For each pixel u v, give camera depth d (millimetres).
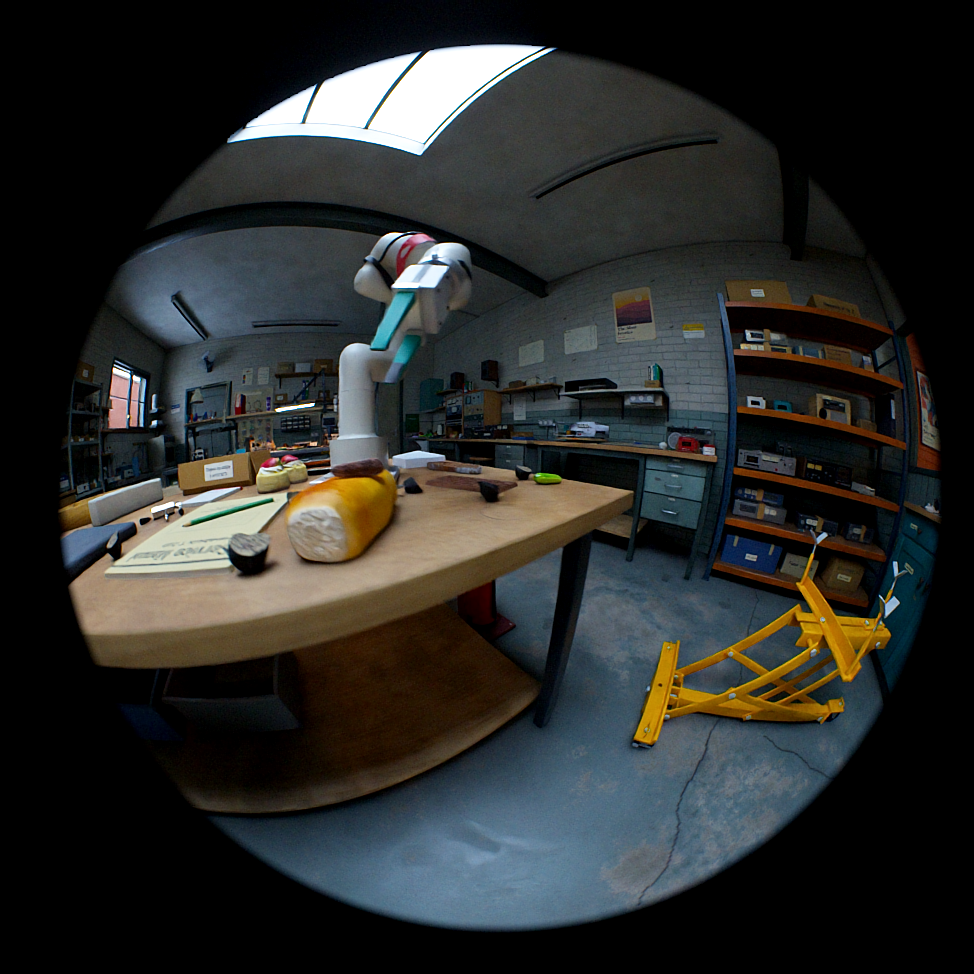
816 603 278
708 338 1352
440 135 385
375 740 351
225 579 101
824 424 559
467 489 405
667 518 1458
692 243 1062
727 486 1162
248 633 78
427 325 271
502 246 1727
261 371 2553
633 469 2135
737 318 970
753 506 1081
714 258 996
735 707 360
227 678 278
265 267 1086
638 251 1473
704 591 1177
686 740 375
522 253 1837
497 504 326
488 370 3112
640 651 853
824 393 653
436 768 404
